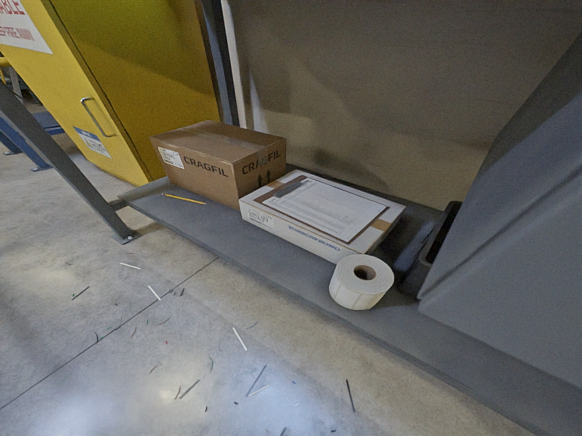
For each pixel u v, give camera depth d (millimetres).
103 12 702
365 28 683
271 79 940
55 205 1133
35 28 709
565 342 138
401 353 498
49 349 654
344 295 522
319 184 791
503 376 460
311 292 590
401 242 729
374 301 518
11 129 1220
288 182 799
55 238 969
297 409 561
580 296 115
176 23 844
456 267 166
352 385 600
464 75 638
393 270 646
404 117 778
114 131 901
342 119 895
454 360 478
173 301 766
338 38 732
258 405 566
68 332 687
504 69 595
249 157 712
